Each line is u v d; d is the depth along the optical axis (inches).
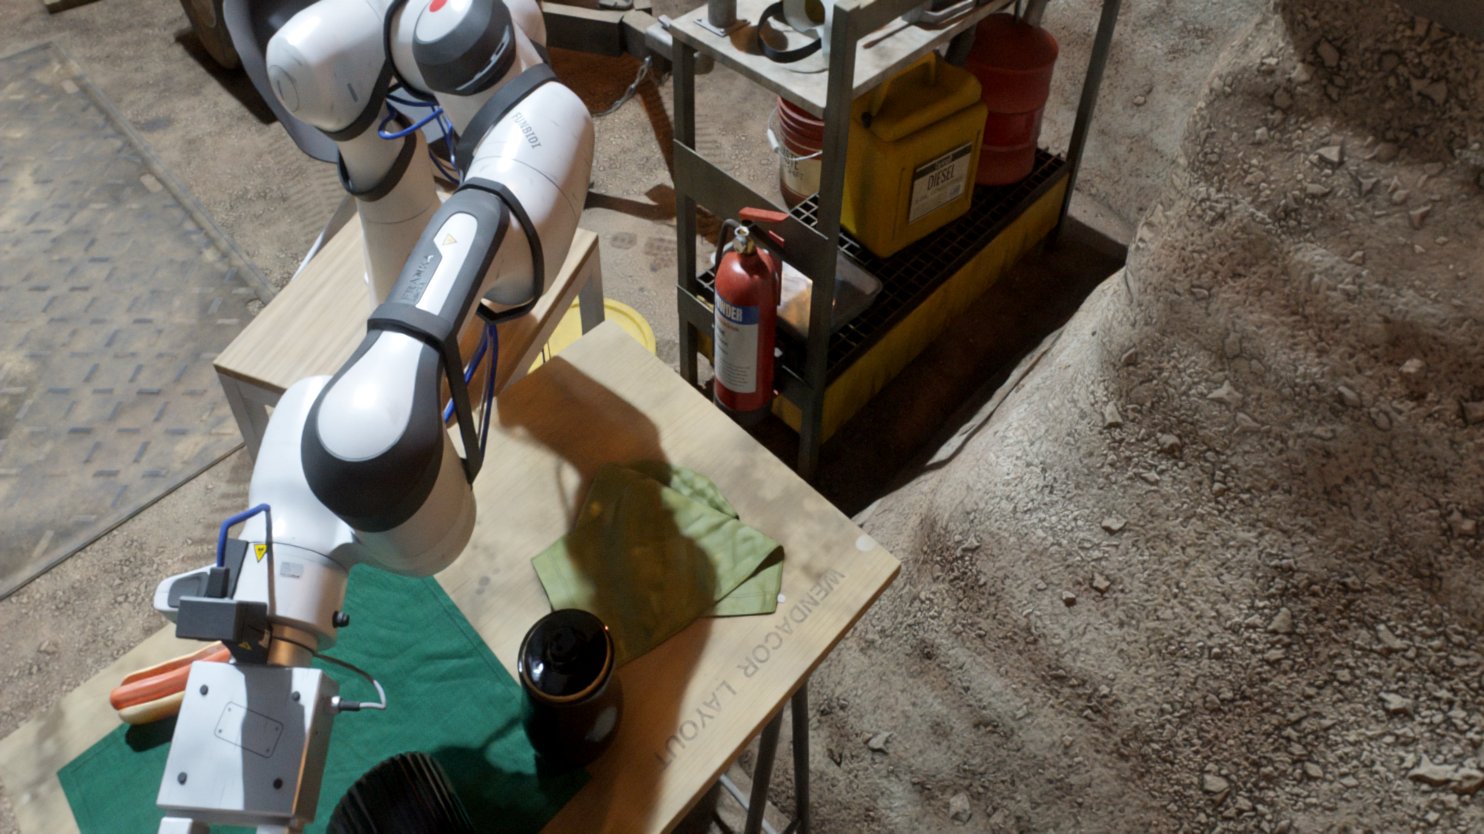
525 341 51.60
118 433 88.90
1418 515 42.02
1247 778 49.27
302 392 29.00
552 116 33.11
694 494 42.44
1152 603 51.74
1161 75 113.80
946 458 72.92
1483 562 40.77
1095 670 53.75
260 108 129.65
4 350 96.38
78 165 119.42
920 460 79.51
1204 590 49.91
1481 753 42.80
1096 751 54.37
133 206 113.37
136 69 136.75
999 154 96.91
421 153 48.25
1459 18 35.26
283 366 50.01
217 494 84.56
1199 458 48.85
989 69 91.88
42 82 133.61
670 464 43.07
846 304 85.79
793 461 88.26
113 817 32.72
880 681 62.70
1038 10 94.05
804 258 72.45
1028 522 56.07
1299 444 44.82
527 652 32.47
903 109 84.64
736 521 40.98
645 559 39.76
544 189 32.03
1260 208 42.61
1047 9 122.51
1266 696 48.44
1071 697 54.98
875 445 89.82
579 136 33.76
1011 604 56.75
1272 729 48.39
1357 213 39.73
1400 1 36.58
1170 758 51.63
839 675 64.60
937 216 91.75
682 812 33.58
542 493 42.77
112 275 104.67
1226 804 49.96
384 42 40.62
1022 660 56.80
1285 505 46.46
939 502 62.06
